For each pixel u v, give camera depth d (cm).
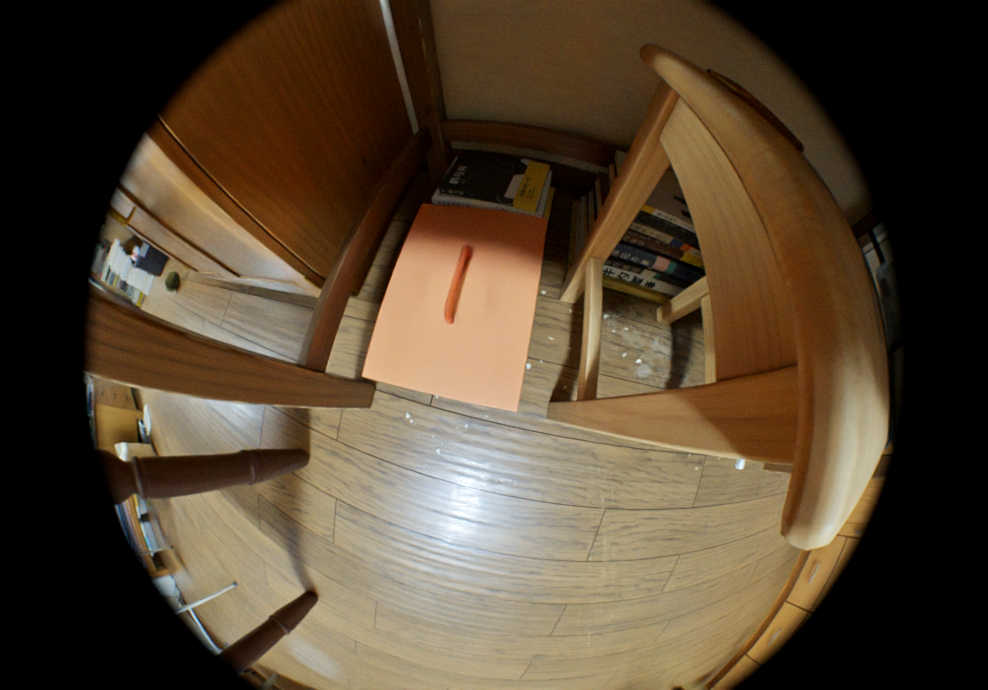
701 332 47.7
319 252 33.4
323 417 44.5
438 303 36.3
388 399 45.4
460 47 22.6
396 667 28.0
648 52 6.5
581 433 43.8
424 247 38.5
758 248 6.0
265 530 37.3
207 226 17.0
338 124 24.2
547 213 47.3
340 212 34.9
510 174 40.7
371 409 44.9
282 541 37.1
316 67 12.8
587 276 33.6
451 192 41.3
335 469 42.2
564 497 41.3
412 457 43.1
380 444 43.5
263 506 39.0
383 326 35.7
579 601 35.4
